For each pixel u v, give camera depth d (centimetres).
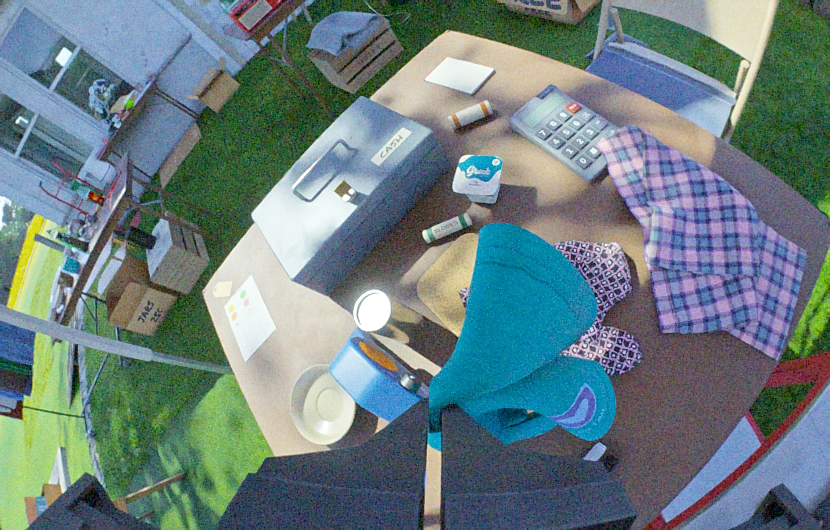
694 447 27.3
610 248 38.8
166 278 184.0
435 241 51.4
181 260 184.7
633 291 36.9
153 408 181.7
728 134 60.7
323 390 50.1
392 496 5.9
